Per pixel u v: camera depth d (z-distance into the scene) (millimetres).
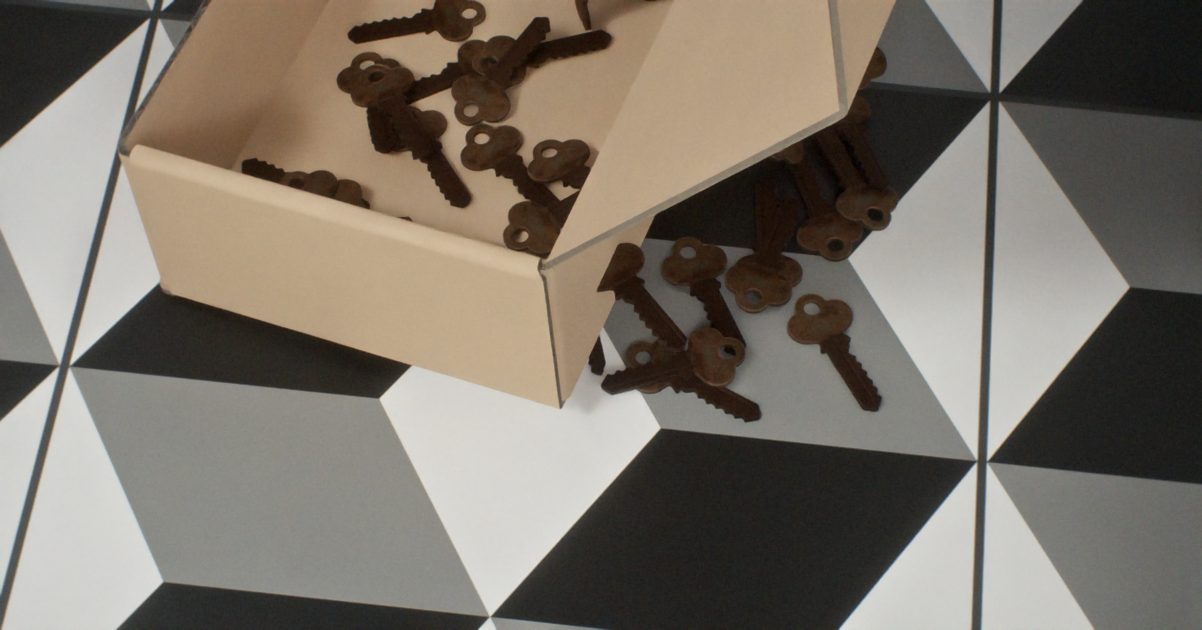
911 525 926
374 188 991
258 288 941
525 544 919
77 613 901
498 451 939
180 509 924
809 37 799
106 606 903
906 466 939
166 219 926
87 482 929
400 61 1026
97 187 998
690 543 920
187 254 941
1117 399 955
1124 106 1028
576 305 906
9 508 923
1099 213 1000
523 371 918
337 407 947
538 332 893
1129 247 992
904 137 1018
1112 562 919
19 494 926
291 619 901
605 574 913
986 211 1000
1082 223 998
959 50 1042
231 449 937
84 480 929
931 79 1034
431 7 1040
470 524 923
